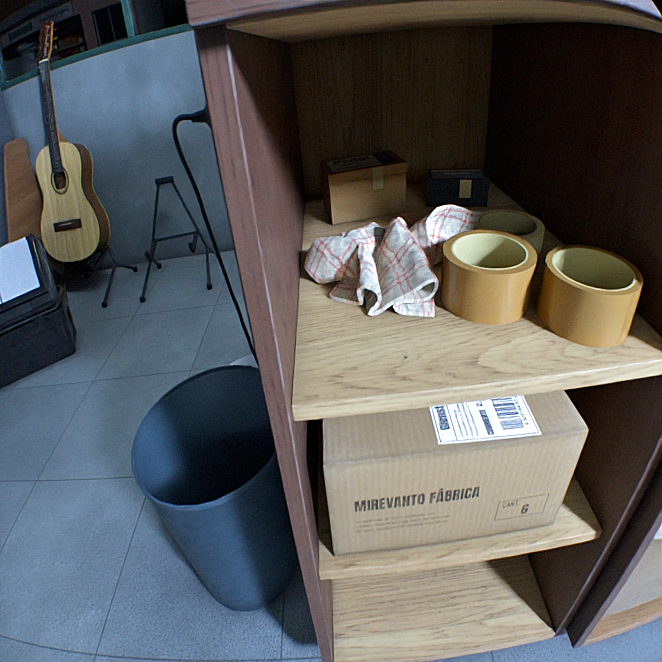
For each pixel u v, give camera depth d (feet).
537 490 1.394
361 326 1.336
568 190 1.570
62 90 5.515
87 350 4.985
